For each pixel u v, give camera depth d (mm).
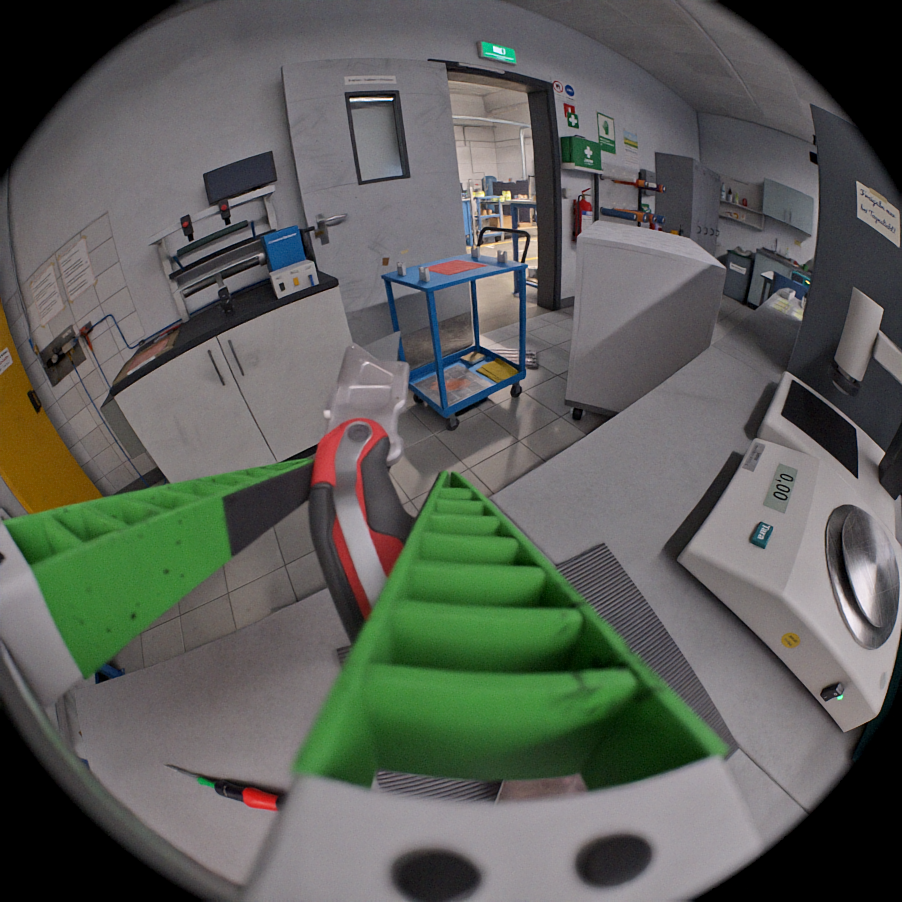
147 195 851
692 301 1014
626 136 2038
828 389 310
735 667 143
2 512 430
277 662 196
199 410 1197
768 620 136
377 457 107
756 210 2374
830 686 66
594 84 1542
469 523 65
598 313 1269
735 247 3128
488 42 1046
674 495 270
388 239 1649
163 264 1096
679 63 1017
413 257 1800
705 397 373
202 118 757
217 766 120
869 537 103
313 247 1438
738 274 3077
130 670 765
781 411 278
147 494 57
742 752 88
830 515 147
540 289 2842
